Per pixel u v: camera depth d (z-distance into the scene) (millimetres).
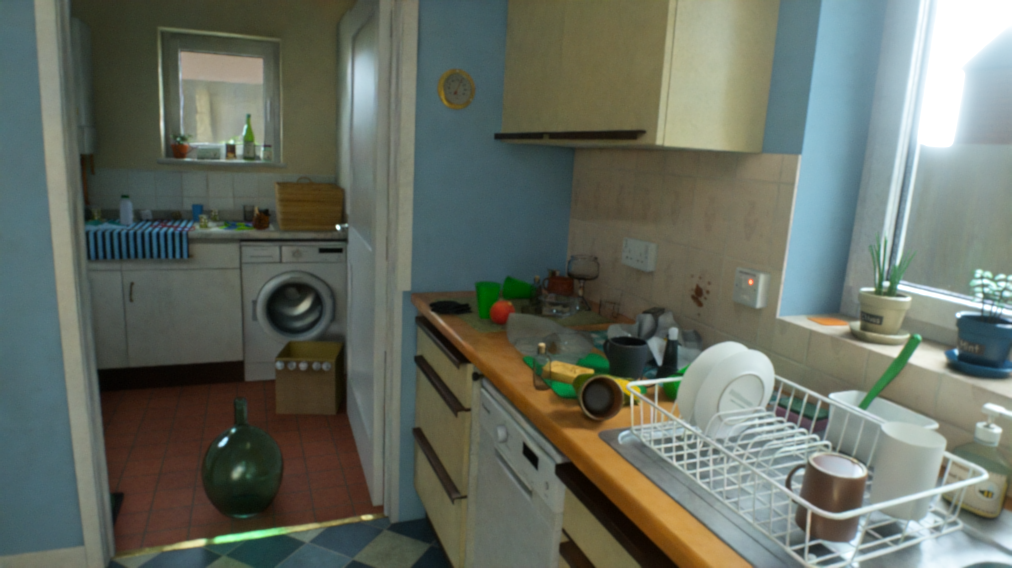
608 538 1064
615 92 1528
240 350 3624
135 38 3591
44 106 1698
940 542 876
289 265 3640
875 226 1419
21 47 1660
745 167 1543
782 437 1209
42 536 1939
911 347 1159
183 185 3848
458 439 1842
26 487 1893
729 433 1033
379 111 2180
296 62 3948
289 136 4027
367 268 2487
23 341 1810
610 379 1200
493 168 2250
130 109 3659
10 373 1814
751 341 1542
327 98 4065
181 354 3506
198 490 2534
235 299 3554
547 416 1239
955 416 1081
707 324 1692
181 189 3848
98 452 1992
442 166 2179
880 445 905
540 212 2357
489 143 2225
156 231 3316
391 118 2126
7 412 1832
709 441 926
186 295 3451
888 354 1203
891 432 935
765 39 1432
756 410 1117
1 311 1773
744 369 1075
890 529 906
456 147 2183
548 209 2367
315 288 3691
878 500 904
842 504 813
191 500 2459
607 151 2140
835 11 1342
